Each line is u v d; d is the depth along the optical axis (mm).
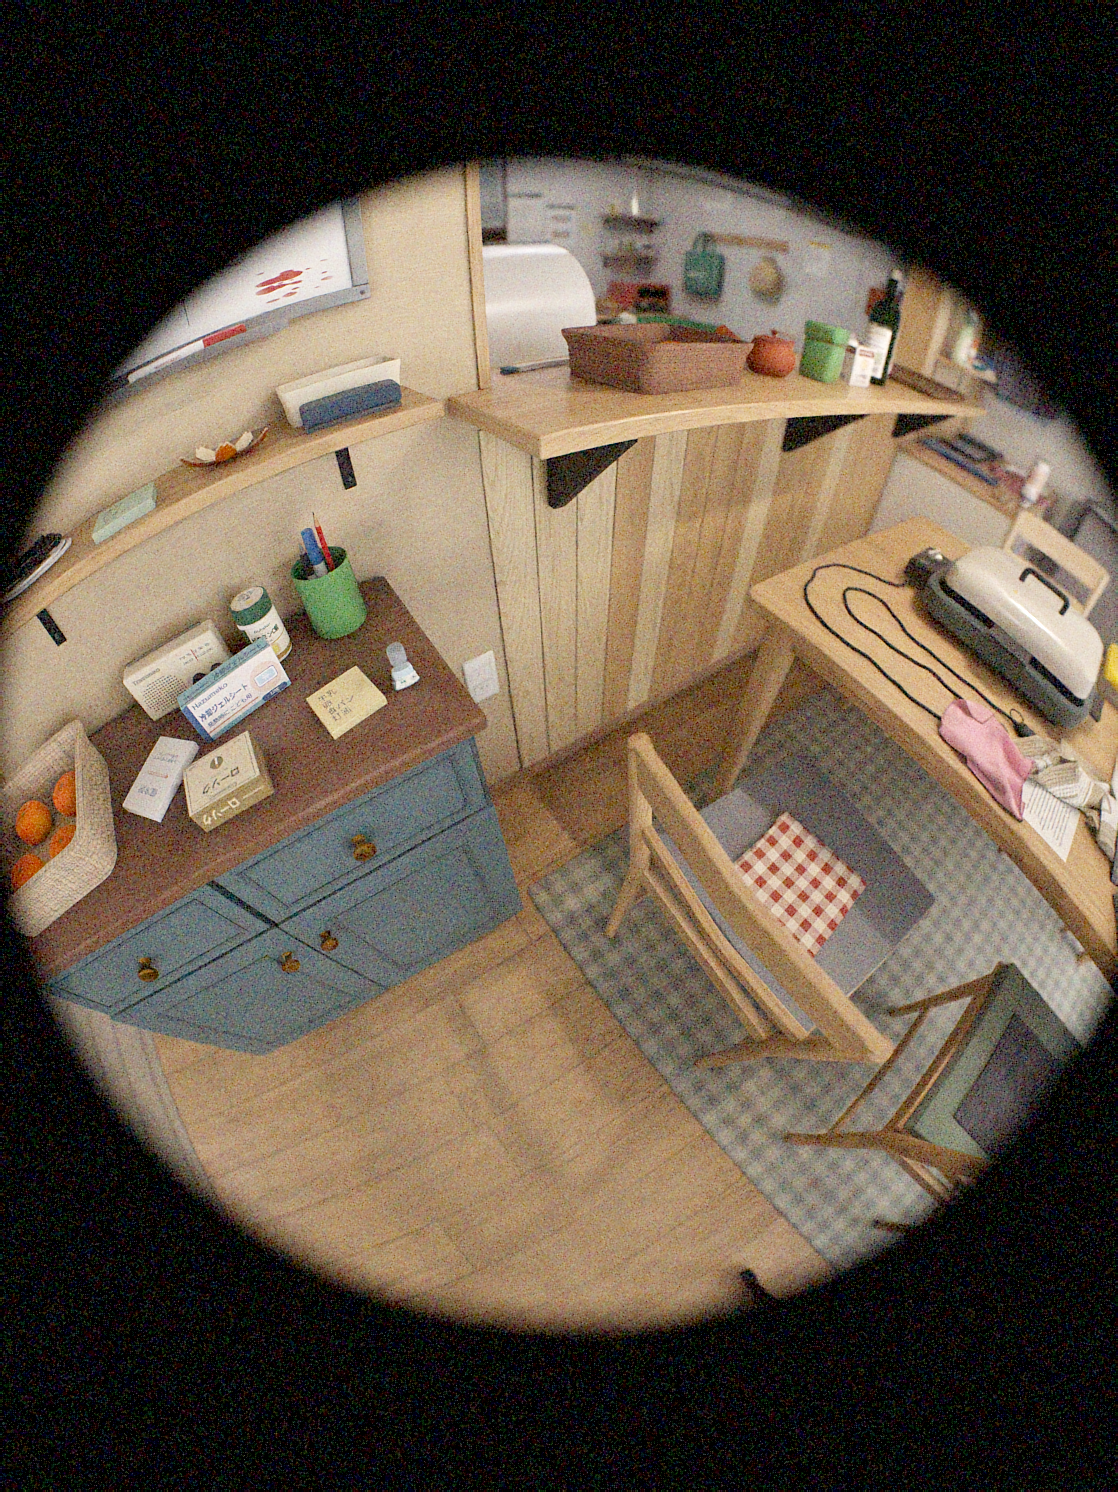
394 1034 1000
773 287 1916
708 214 1889
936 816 1329
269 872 505
